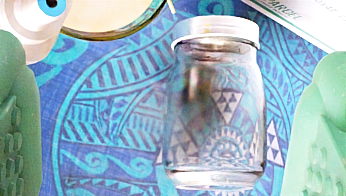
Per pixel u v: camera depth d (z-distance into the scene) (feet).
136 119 1.892
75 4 1.301
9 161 0.321
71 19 1.294
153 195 1.903
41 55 0.784
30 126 0.340
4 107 0.315
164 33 1.958
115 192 1.848
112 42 1.868
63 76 1.785
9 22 0.750
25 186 0.352
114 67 1.867
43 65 1.758
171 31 1.971
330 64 0.333
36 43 0.781
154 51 1.938
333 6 1.954
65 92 1.786
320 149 0.319
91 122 1.822
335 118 0.319
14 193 0.331
